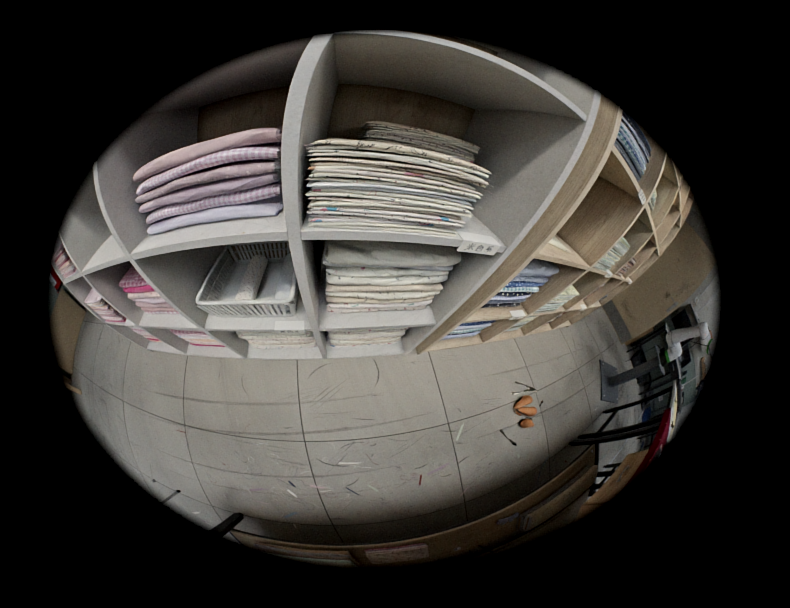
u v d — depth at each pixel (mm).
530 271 476
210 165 141
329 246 358
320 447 568
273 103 170
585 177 158
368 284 446
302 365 801
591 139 88
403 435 660
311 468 487
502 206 301
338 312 542
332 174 173
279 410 642
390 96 209
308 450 547
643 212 192
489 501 367
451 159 167
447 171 197
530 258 345
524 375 928
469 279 433
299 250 263
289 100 72
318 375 786
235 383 666
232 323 466
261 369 743
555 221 259
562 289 531
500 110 174
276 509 255
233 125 191
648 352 1008
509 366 958
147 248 168
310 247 354
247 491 295
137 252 159
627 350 1264
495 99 127
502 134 218
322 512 305
